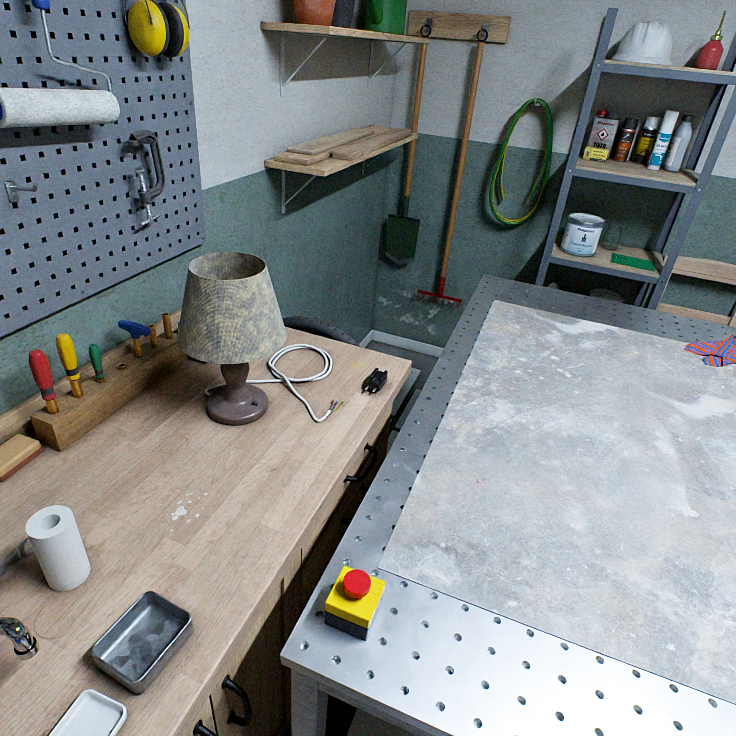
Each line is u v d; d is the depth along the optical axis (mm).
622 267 2212
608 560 886
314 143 1806
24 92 816
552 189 2491
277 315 1066
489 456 1093
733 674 730
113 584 804
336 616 737
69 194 1011
